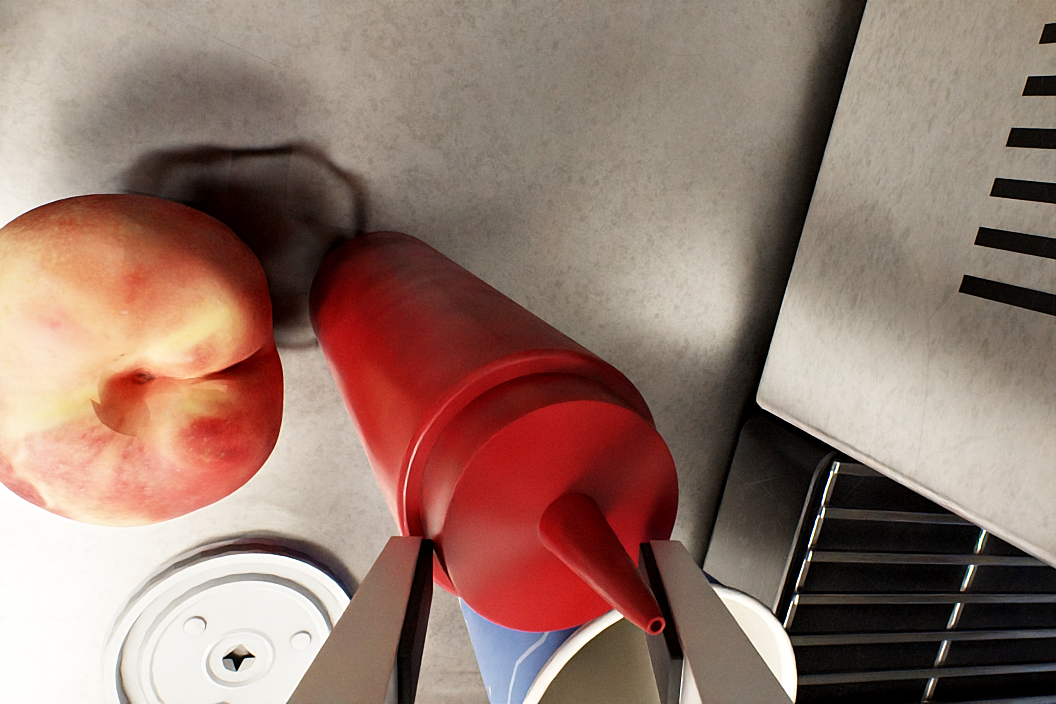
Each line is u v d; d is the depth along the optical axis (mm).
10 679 293
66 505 215
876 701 433
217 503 303
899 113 305
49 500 214
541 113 308
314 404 306
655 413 362
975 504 257
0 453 207
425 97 292
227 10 262
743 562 360
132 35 255
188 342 215
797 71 343
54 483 209
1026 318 249
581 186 322
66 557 289
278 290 290
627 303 343
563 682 303
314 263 293
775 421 360
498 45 296
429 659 354
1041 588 459
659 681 126
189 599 302
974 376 263
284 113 276
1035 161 253
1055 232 244
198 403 218
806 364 334
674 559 143
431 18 285
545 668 212
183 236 218
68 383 204
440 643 354
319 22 273
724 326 363
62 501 214
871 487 390
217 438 218
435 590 346
